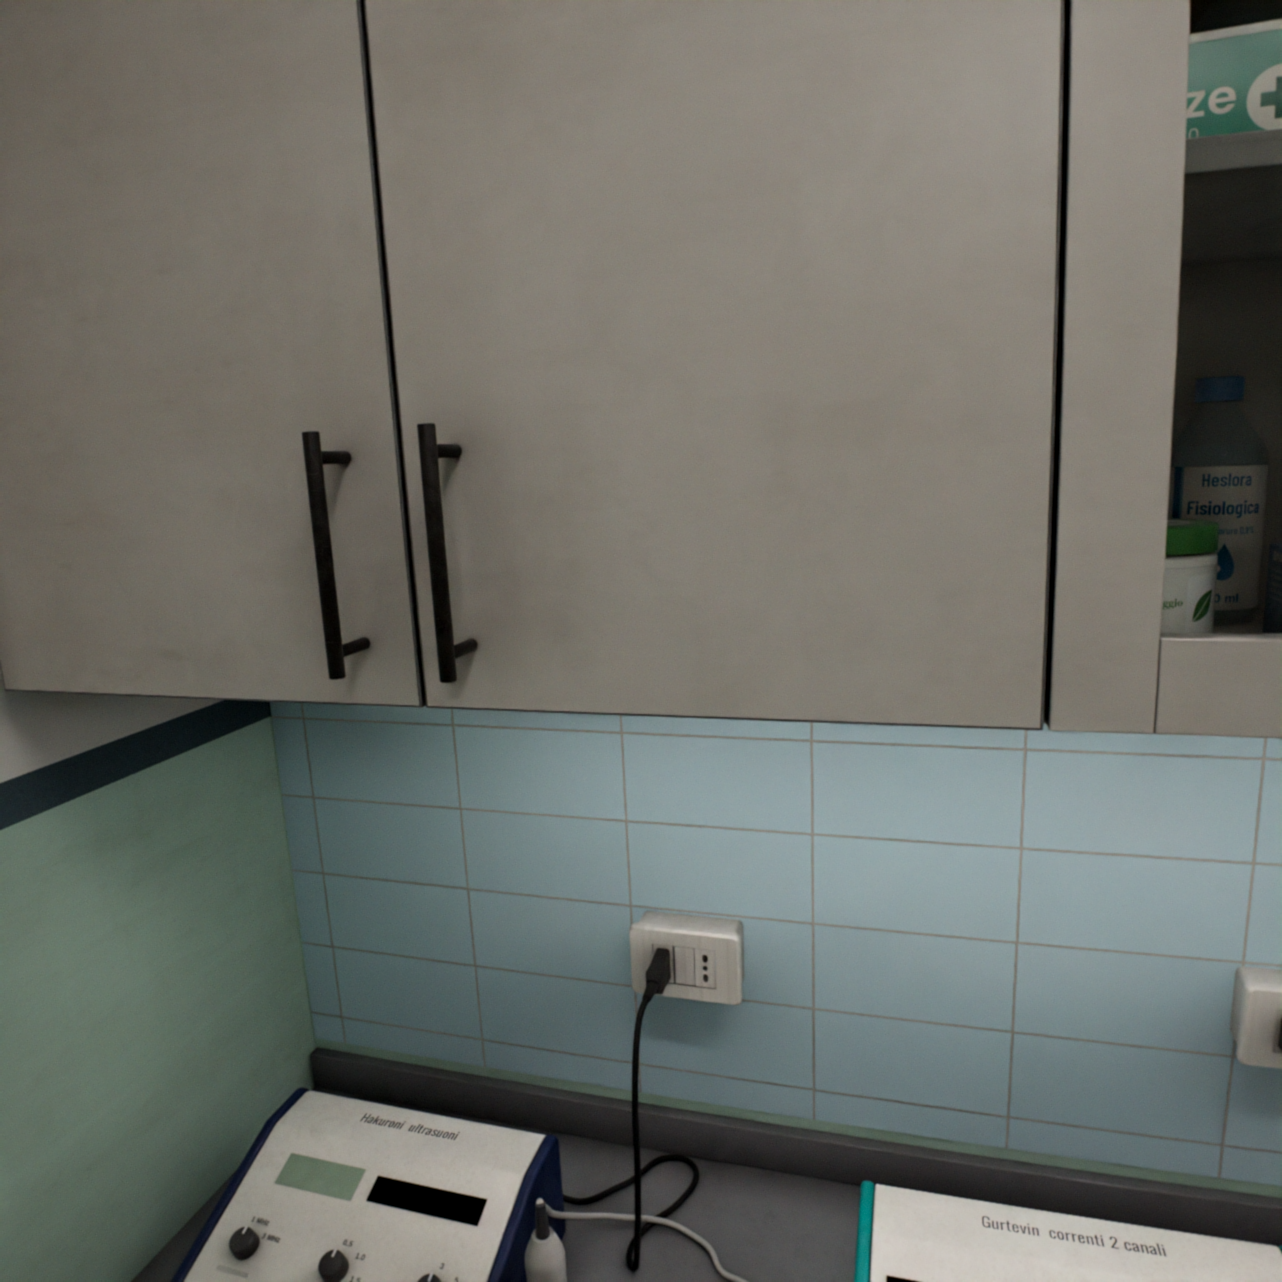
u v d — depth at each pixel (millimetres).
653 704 580
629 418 548
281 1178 858
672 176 514
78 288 645
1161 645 489
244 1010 1053
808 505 528
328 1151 875
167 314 628
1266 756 790
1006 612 508
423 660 622
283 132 576
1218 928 830
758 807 936
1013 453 491
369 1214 818
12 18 618
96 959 857
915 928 913
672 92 505
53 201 637
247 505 639
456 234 557
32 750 793
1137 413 470
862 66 475
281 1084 1116
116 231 626
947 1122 945
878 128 479
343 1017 1154
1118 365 468
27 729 788
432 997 1106
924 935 912
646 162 516
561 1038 1063
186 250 613
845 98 480
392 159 559
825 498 525
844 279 499
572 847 1008
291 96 570
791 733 911
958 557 510
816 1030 967
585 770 985
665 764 957
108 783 870
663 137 511
